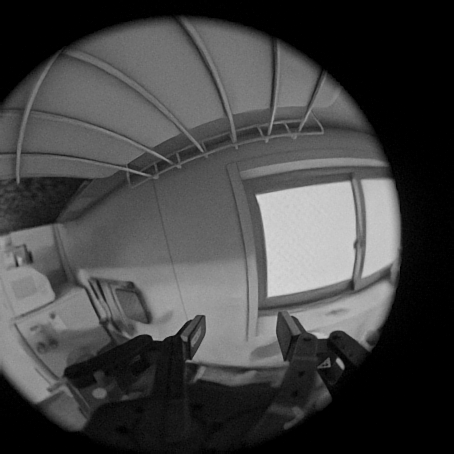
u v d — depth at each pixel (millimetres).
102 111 52
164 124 87
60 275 953
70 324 517
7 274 264
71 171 105
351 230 175
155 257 368
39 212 275
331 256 230
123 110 59
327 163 144
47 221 414
